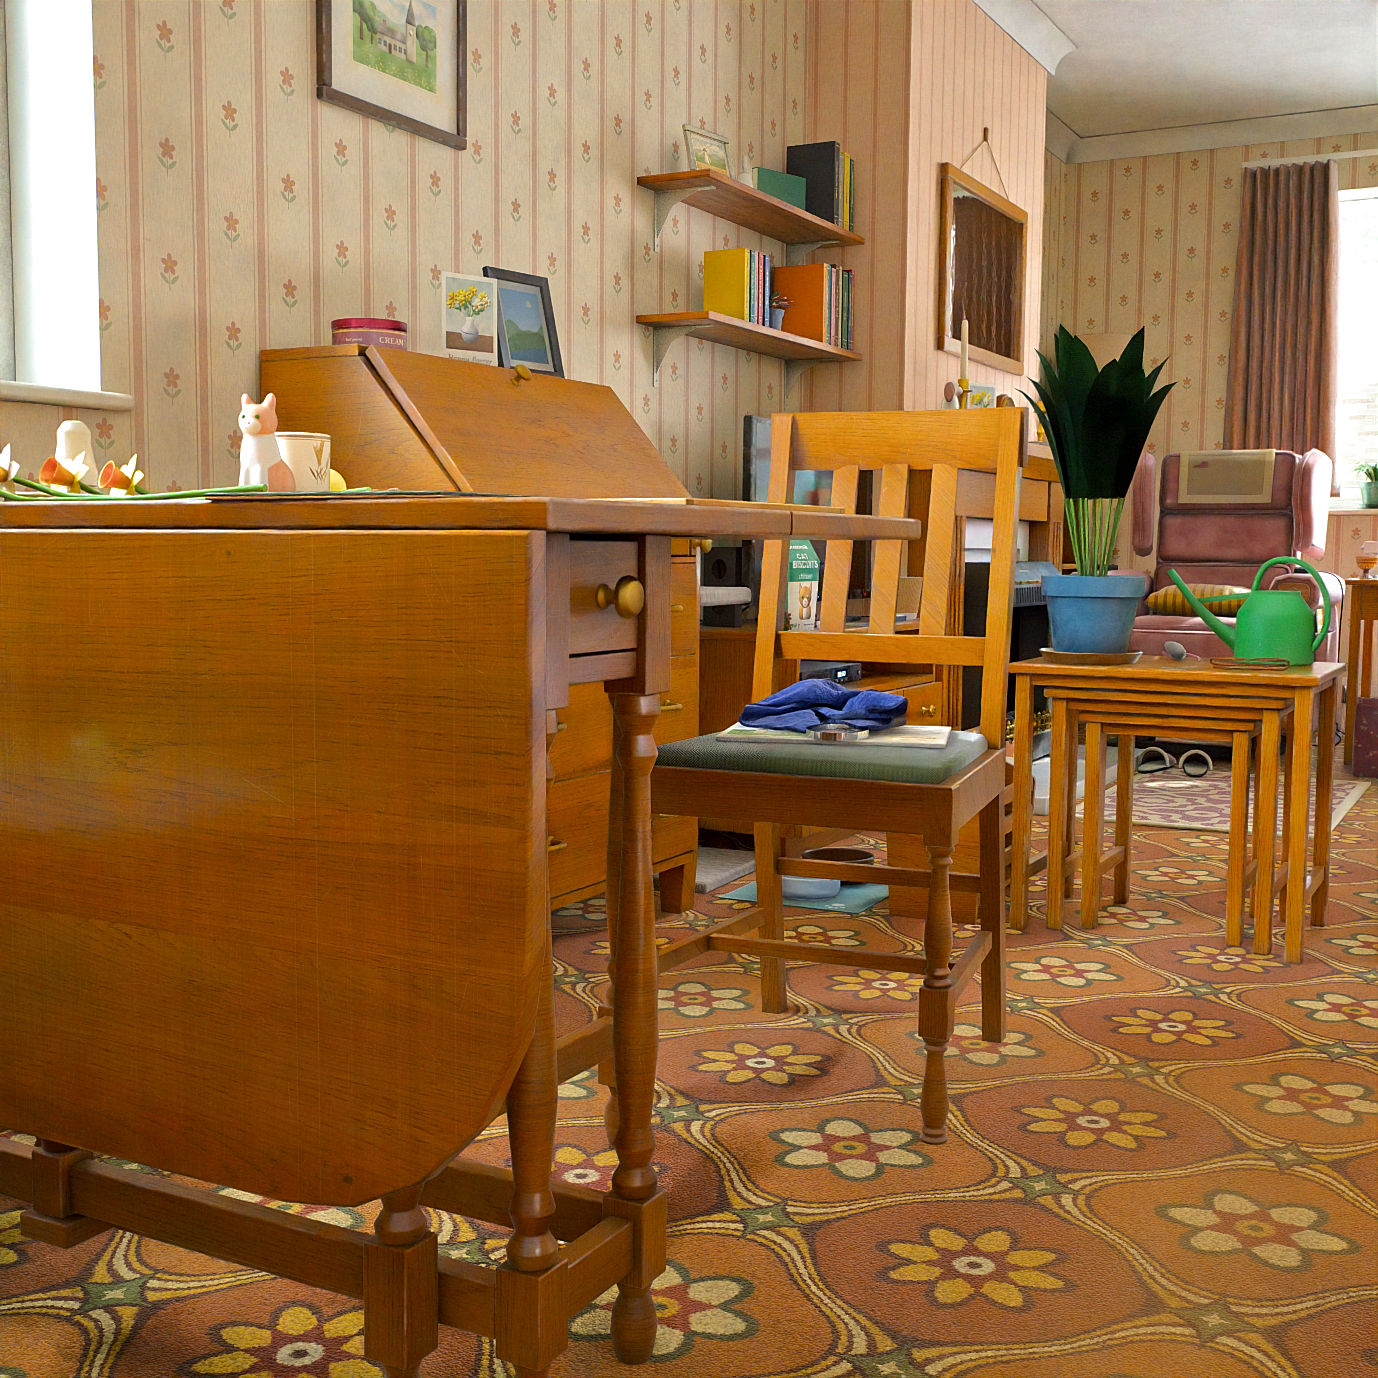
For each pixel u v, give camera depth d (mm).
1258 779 3086
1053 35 5218
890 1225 1687
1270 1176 1828
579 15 3418
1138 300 6560
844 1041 2315
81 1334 1441
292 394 2580
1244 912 3164
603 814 2810
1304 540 5592
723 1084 2125
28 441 2252
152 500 1241
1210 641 5235
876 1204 1741
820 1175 1820
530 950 1071
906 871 2324
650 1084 1375
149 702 1220
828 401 4473
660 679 1346
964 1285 1551
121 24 2357
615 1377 1374
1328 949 2875
